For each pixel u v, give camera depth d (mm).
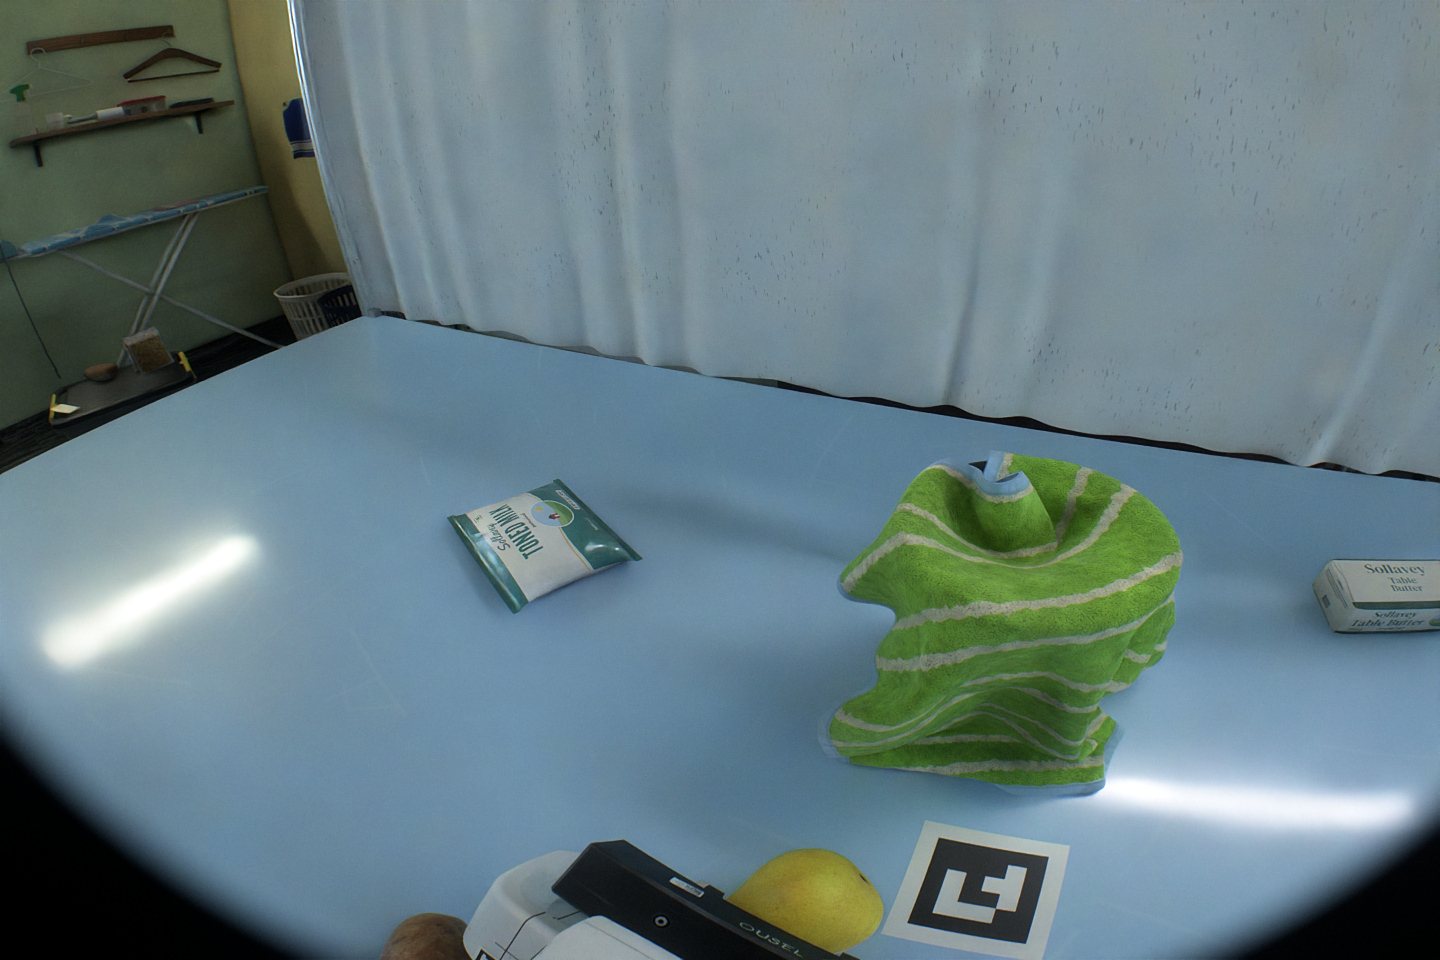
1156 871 220
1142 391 629
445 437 698
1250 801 249
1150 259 561
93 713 282
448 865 240
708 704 369
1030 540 300
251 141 2441
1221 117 481
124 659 341
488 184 874
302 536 518
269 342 2482
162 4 1879
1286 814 233
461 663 394
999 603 237
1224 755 287
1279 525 490
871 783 306
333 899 202
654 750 333
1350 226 471
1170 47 472
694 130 687
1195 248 544
